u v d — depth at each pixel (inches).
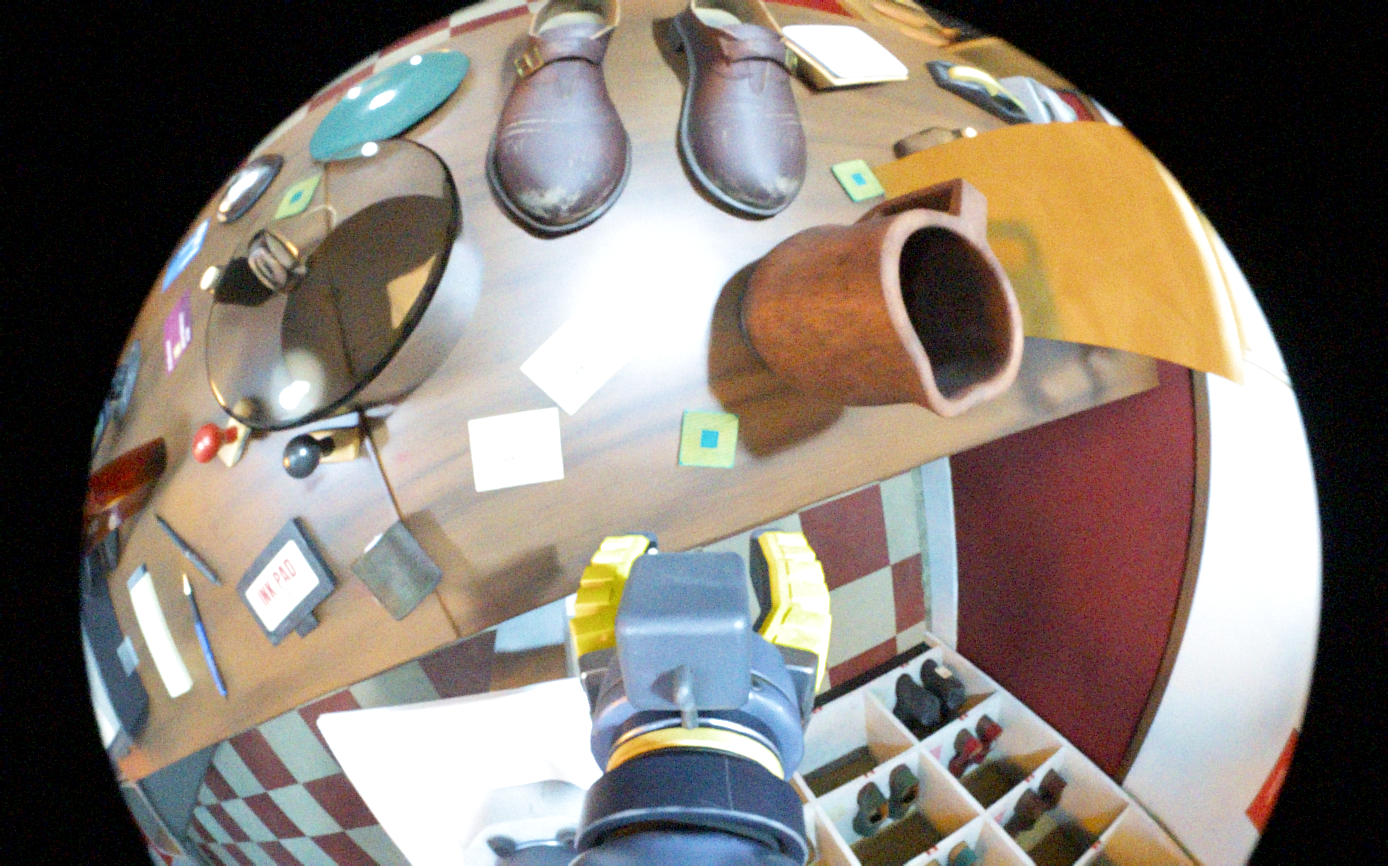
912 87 9.70
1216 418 15.54
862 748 69.51
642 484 14.01
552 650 24.85
